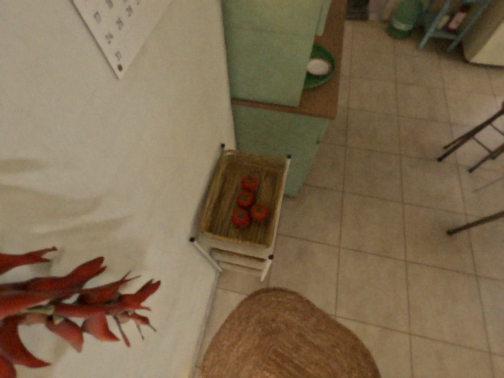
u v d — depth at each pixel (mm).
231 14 686
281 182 850
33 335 284
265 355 1310
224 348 1328
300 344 1331
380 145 1904
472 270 1487
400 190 1731
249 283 1478
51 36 238
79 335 264
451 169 1798
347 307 1411
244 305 1421
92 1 270
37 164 249
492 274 1475
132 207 435
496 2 2017
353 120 2019
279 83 859
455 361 1289
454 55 2347
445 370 1273
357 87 2184
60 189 282
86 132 302
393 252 1543
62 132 270
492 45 2052
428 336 1341
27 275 262
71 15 254
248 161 943
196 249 906
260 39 732
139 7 346
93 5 273
